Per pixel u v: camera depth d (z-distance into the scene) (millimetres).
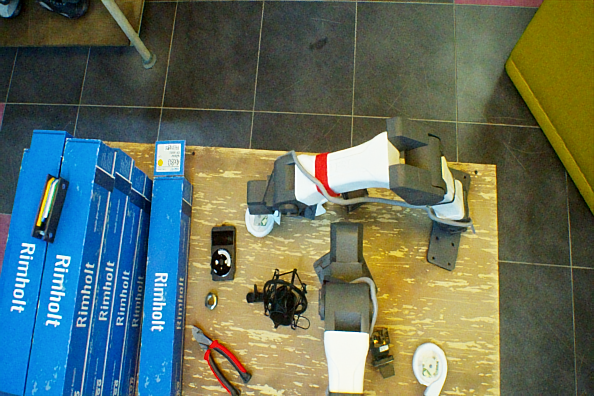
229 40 2081
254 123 1973
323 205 1043
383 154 626
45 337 756
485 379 915
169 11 2165
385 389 939
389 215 1017
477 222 985
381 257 999
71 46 2009
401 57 1942
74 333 763
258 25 2076
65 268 778
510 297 1671
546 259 1681
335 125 1918
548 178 1744
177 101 2051
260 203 808
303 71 1993
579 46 1401
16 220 897
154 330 960
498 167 1782
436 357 920
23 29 2053
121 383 943
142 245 1024
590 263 1653
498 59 1878
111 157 866
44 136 843
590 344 1593
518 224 1724
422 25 1961
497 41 1896
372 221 1019
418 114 1877
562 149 1701
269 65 2024
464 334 940
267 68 2022
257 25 2077
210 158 1108
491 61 1881
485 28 1917
